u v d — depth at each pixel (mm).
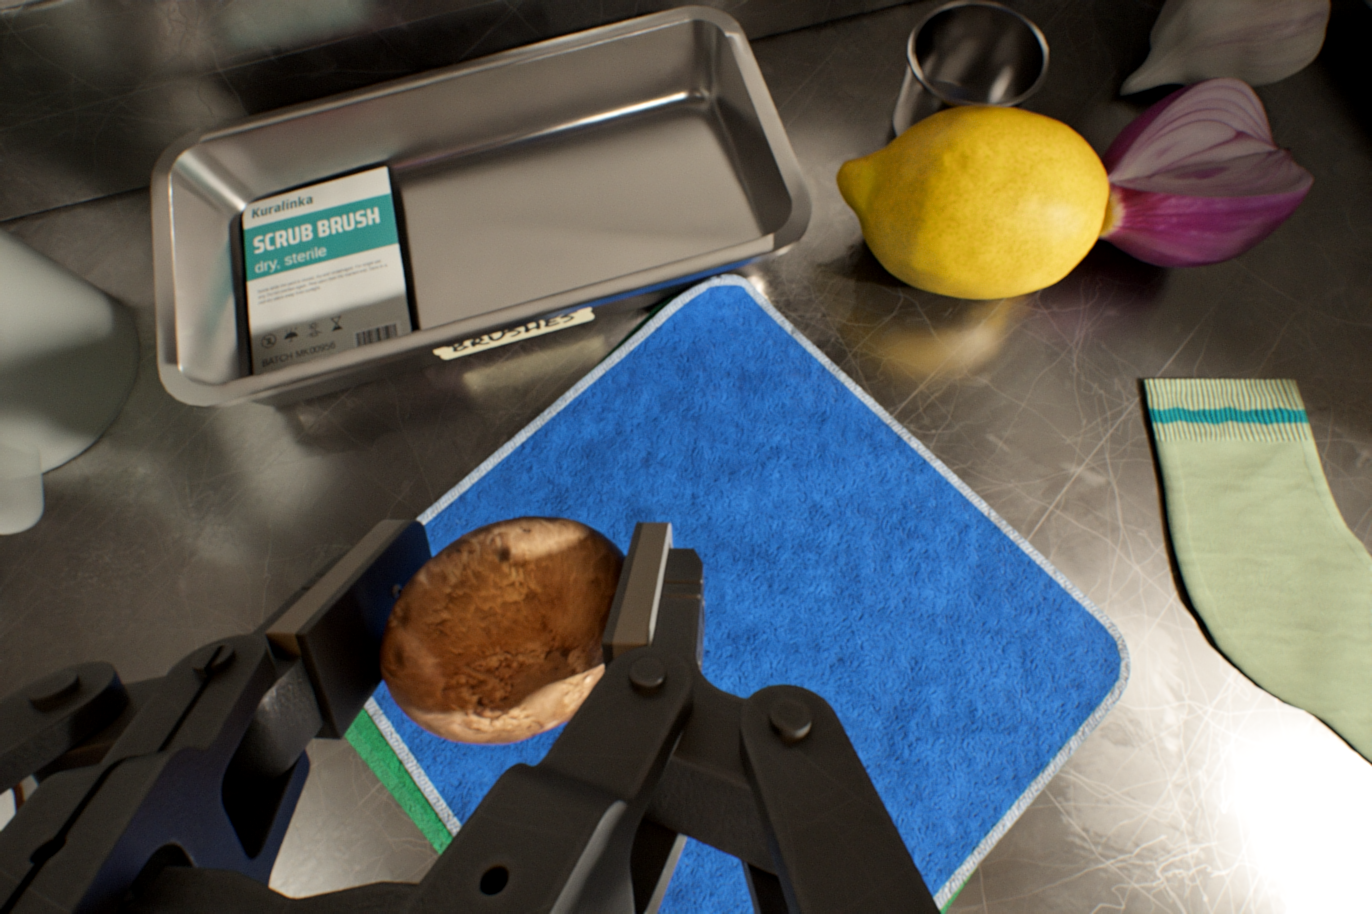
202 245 268
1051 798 219
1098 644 228
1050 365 265
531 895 51
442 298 284
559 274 285
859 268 282
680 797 76
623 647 87
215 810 71
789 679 229
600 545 115
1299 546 238
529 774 62
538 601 105
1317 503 242
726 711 80
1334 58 305
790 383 262
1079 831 216
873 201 241
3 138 267
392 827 224
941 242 226
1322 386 258
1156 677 229
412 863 221
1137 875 212
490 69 272
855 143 301
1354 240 277
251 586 251
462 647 102
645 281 239
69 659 245
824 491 248
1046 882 212
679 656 83
